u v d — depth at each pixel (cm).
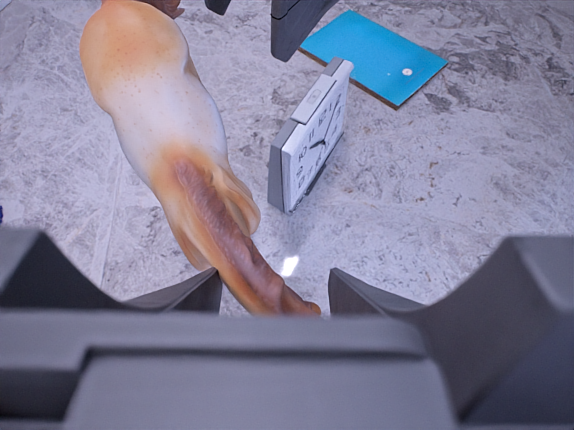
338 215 40.2
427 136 44.6
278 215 40.5
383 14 55.3
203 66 51.7
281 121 46.6
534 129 44.5
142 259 38.8
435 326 6.2
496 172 41.9
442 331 6.0
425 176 42.1
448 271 36.9
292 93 48.7
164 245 39.4
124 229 40.5
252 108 47.7
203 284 12.1
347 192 41.5
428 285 36.3
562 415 5.4
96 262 38.8
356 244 38.6
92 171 44.2
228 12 57.0
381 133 45.1
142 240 39.8
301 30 17.6
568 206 39.6
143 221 40.8
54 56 54.0
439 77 49.0
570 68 48.9
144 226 40.5
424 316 6.6
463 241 38.3
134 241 39.8
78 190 43.0
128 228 40.5
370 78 48.1
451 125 45.2
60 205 42.2
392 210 40.2
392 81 47.7
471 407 5.3
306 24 17.5
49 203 42.4
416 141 44.3
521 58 50.1
